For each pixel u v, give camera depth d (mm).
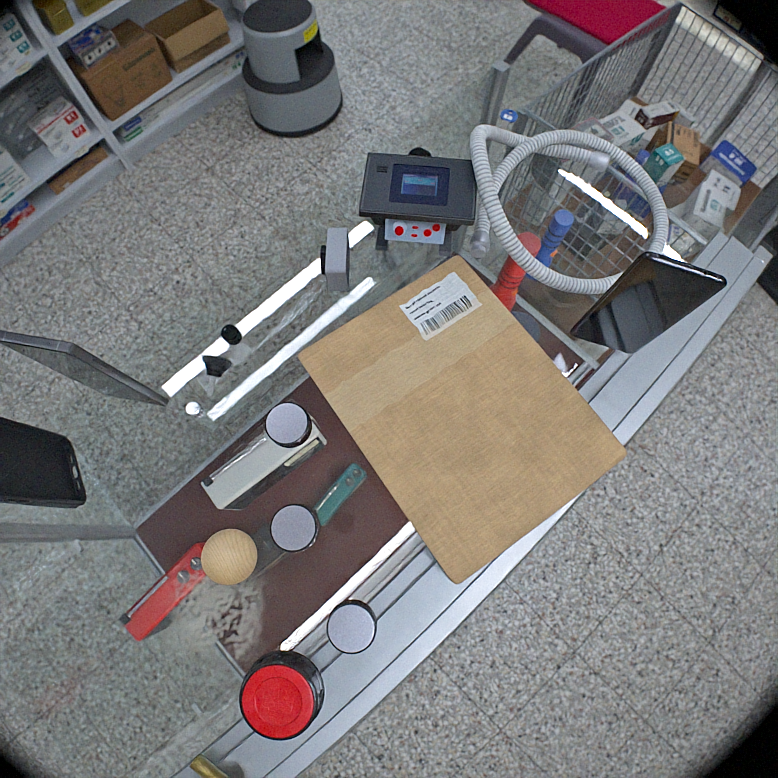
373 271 1587
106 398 1487
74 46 1322
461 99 1820
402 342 479
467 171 456
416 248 1608
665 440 1369
